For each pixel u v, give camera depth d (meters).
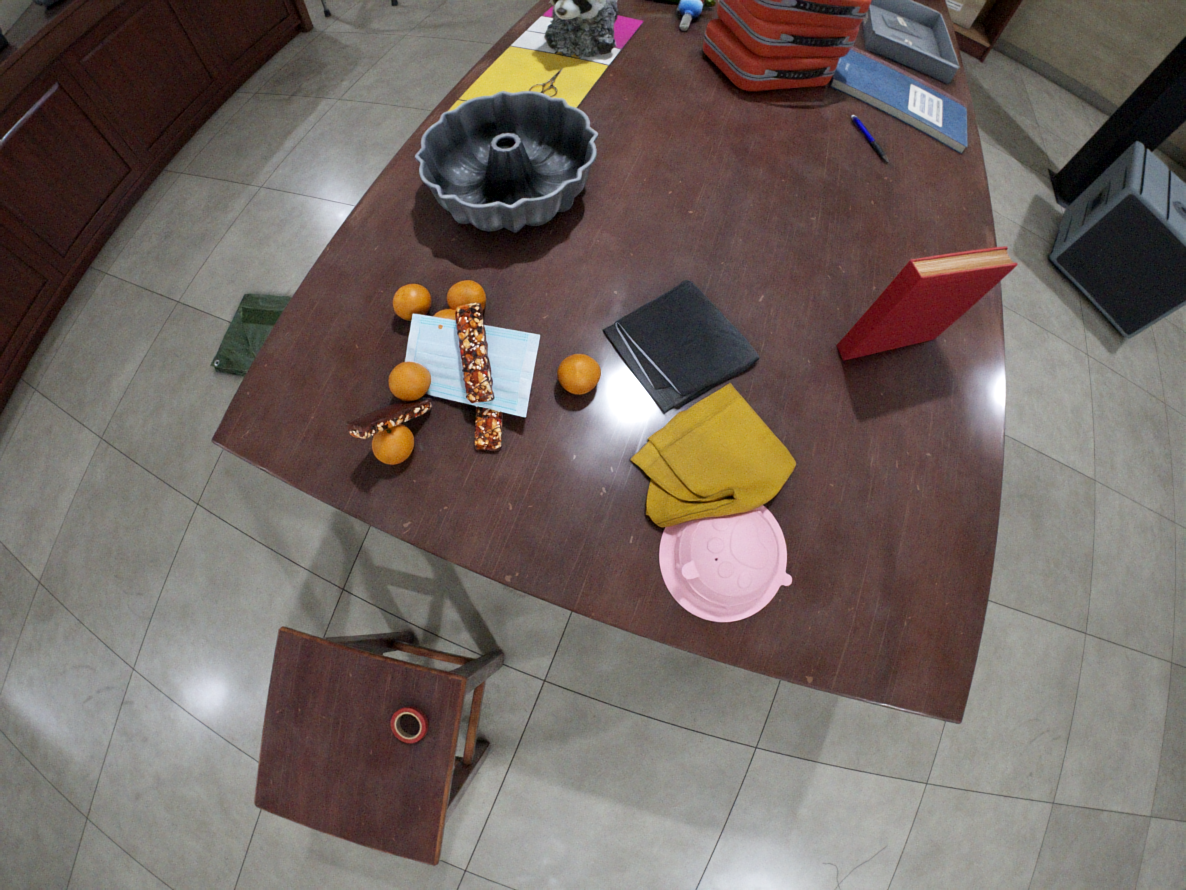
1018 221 1.874
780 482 0.605
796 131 0.847
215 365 1.507
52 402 1.498
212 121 2.019
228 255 1.709
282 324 0.691
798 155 0.822
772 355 0.682
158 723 1.154
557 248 0.734
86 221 1.596
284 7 2.048
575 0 0.763
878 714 1.220
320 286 0.712
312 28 2.287
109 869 0.965
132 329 1.604
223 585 1.312
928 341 0.699
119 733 1.127
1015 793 1.102
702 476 0.617
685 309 0.688
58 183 1.397
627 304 0.703
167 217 1.797
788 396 0.663
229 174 1.868
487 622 1.312
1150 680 1.186
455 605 1.325
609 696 1.253
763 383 0.668
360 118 1.958
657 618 0.571
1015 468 1.466
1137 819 1.016
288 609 1.301
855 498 0.618
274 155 1.896
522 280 0.714
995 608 1.310
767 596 0.574
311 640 0.714
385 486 0.616
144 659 1.217
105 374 1.539
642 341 0.673
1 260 1.278
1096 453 1.489
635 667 1.279
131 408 1.494
